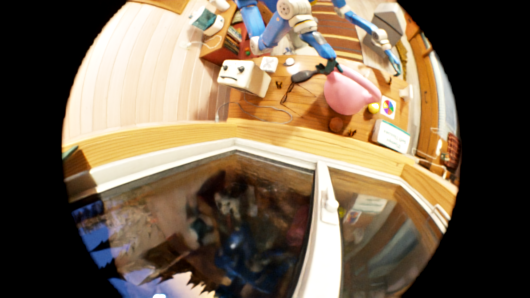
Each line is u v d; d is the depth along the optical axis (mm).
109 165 119
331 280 51
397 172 298
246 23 326
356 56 830
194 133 409
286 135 536
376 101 245
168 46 464
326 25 841
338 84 335
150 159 243
